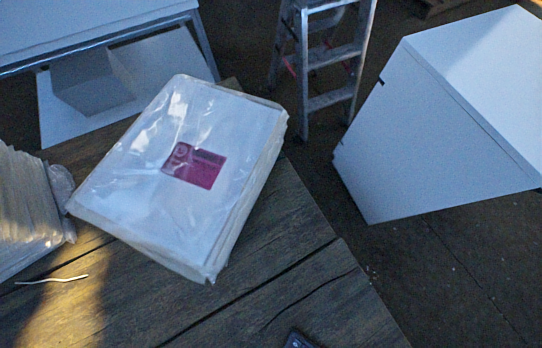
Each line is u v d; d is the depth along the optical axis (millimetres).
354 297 354
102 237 400
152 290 362
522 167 434
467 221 1202
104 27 710
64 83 1085
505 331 989
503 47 563
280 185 440
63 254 388
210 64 1037
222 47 1848
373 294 356
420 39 580
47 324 344
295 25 881
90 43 742
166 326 341
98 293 361
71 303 355
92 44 747
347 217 1219
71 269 378
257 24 1978
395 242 1159
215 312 353
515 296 1047
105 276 372
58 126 1229
